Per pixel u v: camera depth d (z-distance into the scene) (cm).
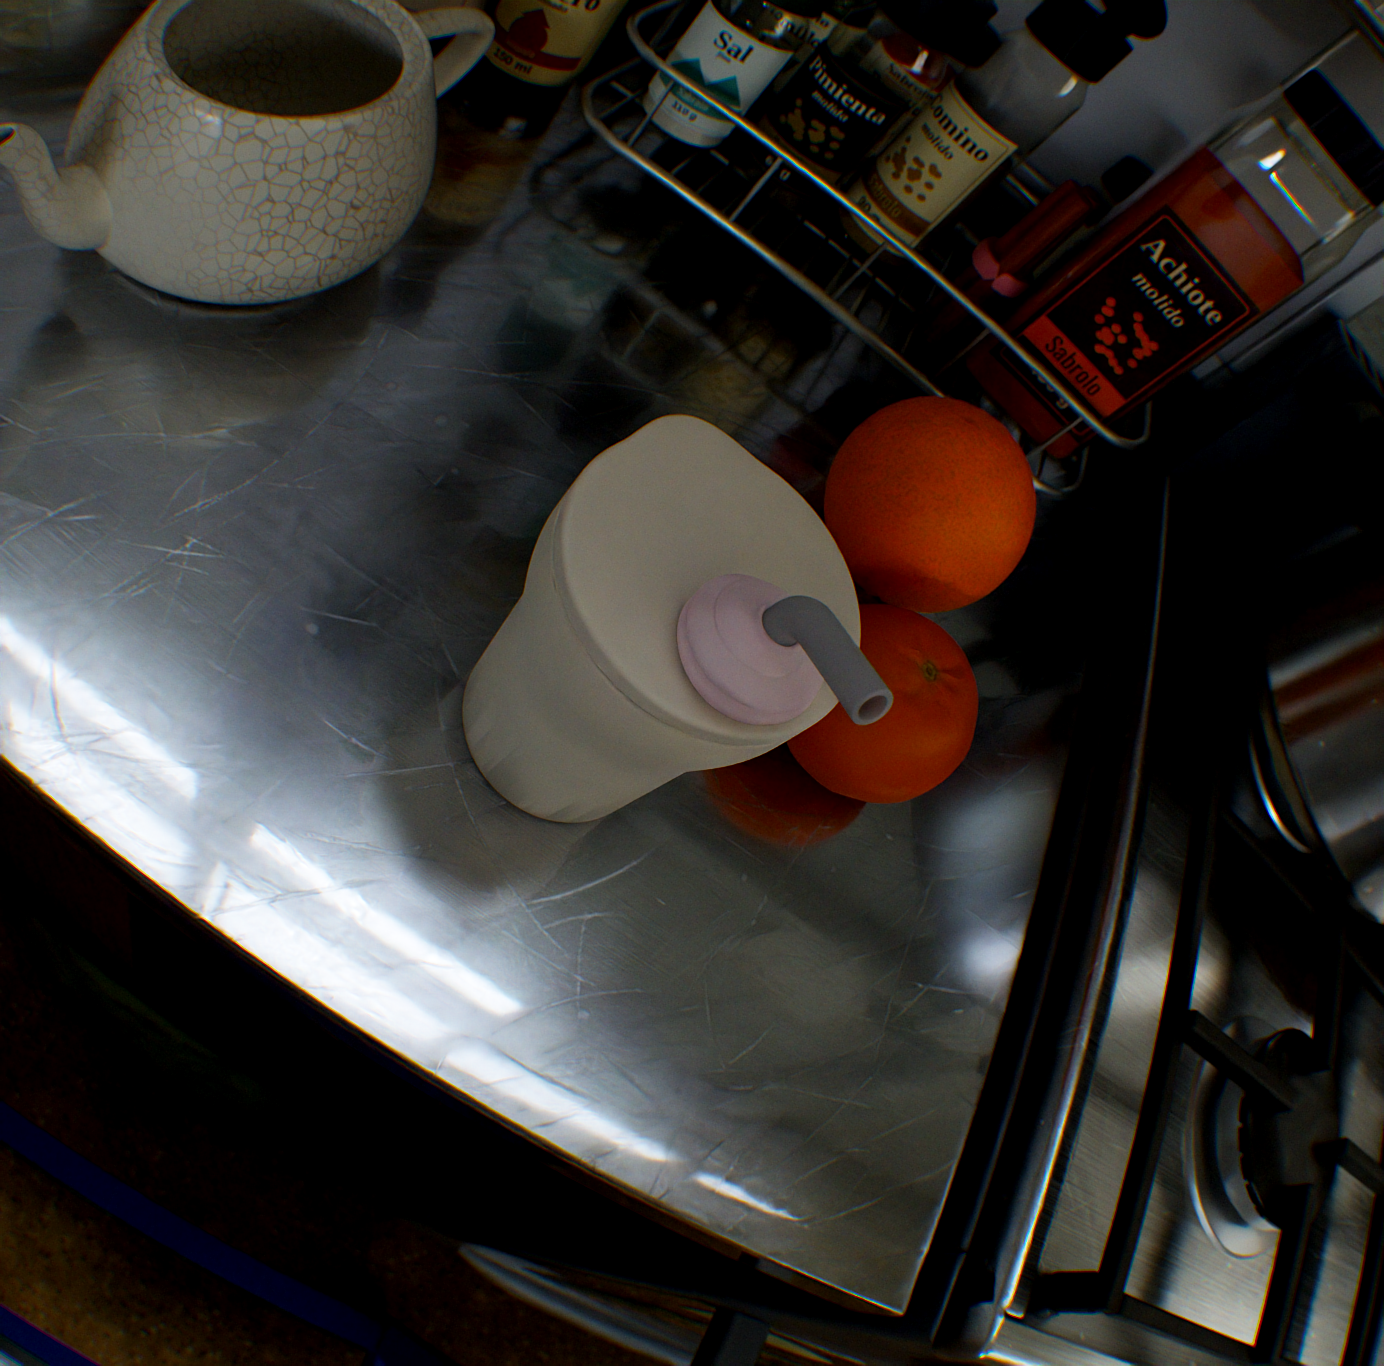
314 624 26.9
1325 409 44.5
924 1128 30.8
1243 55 37.0
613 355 36.5
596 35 36.8
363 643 27.5
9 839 49.8
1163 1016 32.6
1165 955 37.4
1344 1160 34.7
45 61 27.9
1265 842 44.6
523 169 38.2
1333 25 33.2
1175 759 42.5
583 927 27.8
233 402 27.9
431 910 25.8
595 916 28.1
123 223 23.4
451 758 27.6
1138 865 38.3
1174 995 32.8
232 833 23.8
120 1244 82.9
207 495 26.5
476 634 29.4
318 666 26.6
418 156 27.4
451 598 29.4
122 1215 69.2
